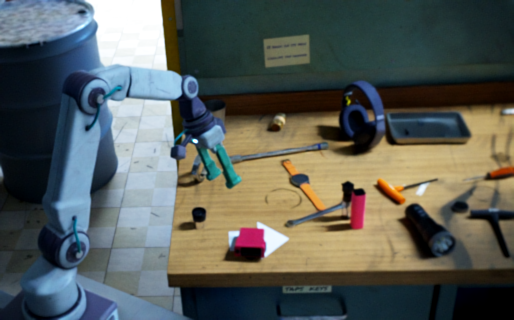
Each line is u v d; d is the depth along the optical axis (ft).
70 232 3.965
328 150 6.011
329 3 6.036
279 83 6.584
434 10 5.999
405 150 5.895
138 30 16.985
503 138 5.914
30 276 4.042
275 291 4.997
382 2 5.994
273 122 6.336
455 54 6.212
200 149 4.633
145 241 9.765
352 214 4.998
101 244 9.801
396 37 6.165
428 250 4.777
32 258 9.678
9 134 10.229
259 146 6.178
